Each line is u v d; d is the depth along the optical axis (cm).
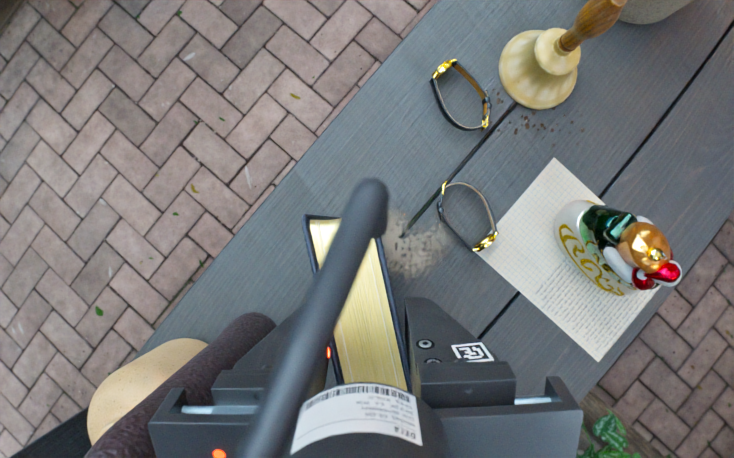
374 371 21.0
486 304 44.2
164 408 15.0
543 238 44.0
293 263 44.2
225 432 14.3
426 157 43.9
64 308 141.8
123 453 18.9
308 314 6.3
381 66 43.8
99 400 32.4
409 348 20.5
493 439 14.4
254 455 5.8
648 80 43.6
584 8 30.5
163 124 140.4
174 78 140.0
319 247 20.9
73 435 39.2
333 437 11.5
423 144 43.9
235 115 140.3
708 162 43.8
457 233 42.6
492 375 15.3
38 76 140.3
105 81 140.2
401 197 44.0
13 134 141.1
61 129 140.6
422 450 11.6
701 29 43.5
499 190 43.9
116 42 140.0
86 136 140.6
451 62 42.7
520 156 43.9
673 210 43.9
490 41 43.7
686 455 141.6
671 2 37.7
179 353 38.8
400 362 21.0
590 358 44.2
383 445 11.2
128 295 141.6
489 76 43.7
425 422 12.9
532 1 43.5
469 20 43.6
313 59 139.7
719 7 43.4
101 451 18.6
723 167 43.7
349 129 43.9
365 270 20.9
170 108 140.6
